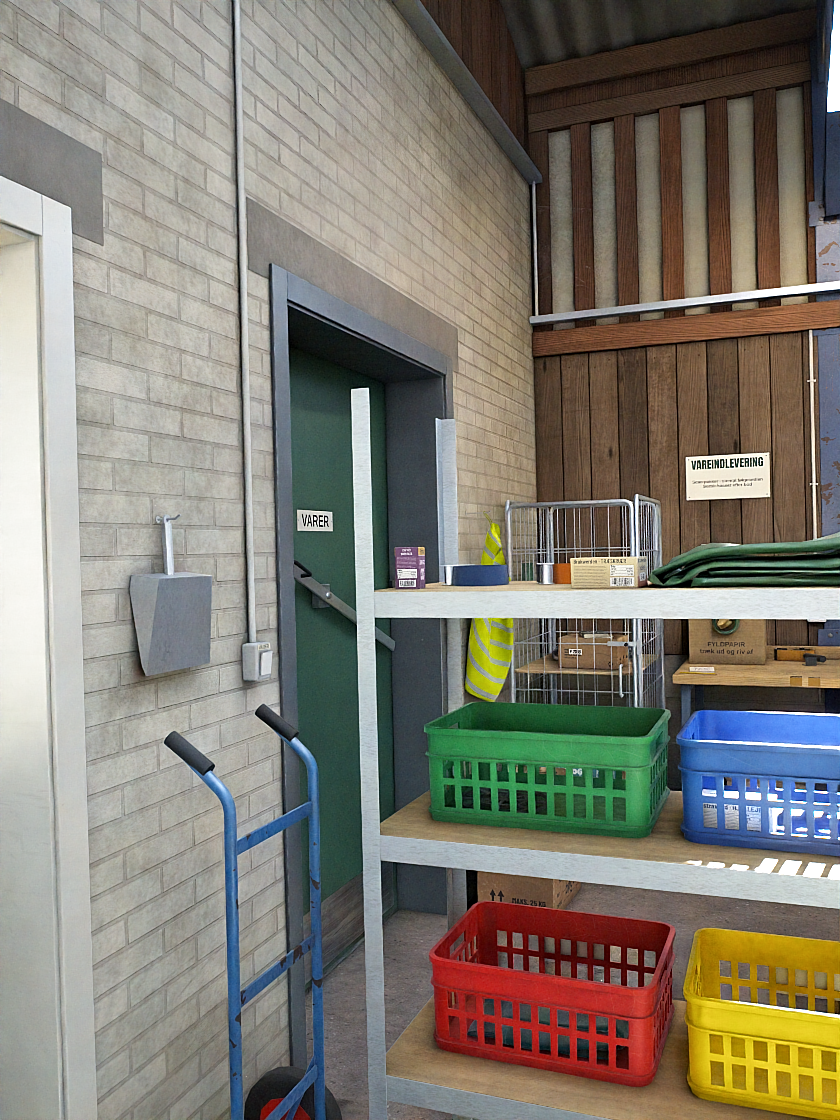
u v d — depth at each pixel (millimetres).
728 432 4761
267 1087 2231
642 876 1478
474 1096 1588
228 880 1819
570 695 5087
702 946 1813
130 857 1969
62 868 1769
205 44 2277
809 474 4624
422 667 3843
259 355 2485
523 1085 1605
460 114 4057
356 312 3016
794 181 4669
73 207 1843
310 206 2766
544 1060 1647
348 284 2990
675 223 4841
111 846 1915
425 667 3838
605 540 5000
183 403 2171
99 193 1914
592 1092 1579
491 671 3971
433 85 3752
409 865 3880
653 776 1661
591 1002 1614
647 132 4927
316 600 3263
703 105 4821
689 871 1452
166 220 2123
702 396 4805
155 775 2051
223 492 2317
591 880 1508
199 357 2233
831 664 4363
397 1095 1641
